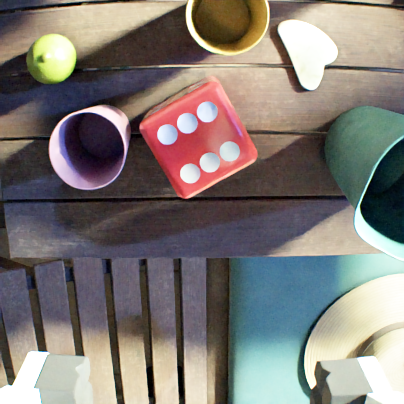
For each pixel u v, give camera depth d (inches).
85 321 39.15
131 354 41.99
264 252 25.36
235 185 24.39
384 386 4.38
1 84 22.89
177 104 19.91
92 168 22.37
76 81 22.93
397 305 42.13
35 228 24.95
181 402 60.88
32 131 23.57
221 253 25.36
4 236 55.96
